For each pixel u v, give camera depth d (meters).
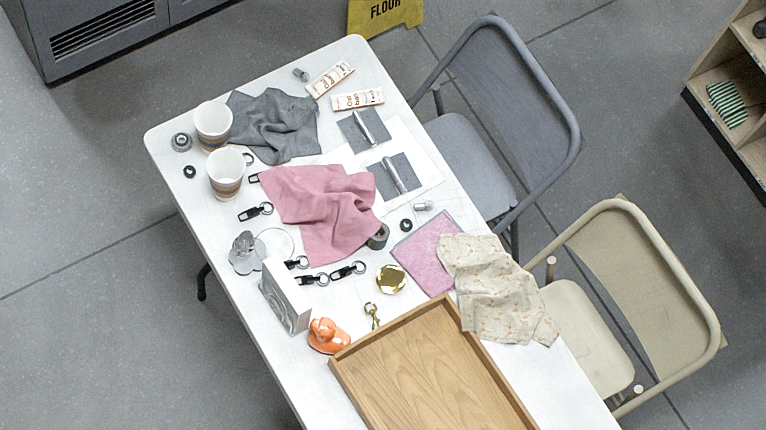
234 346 2.950
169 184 2.272
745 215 3.042
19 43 3.231
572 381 2.138
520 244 3.026
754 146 2.997
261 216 2.248
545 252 2.403
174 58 3.210
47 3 2.786
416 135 2.297
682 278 2.147
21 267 3.025
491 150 3.110
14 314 2.985
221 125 2.266
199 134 2.206
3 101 3.176
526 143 2.398
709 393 2.896
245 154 2.284
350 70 2.335
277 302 2.129
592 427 2.111
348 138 2.290
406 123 2.306
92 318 2.979
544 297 2.510
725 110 3.003
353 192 2.230
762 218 3.039
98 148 3.128
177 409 2.901
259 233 2.237
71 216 3.067
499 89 2.418
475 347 2.134
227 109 2.198
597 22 3.227
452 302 2.141
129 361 2.942
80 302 2.993
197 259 3.025
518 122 2.403
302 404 2.131
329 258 2.212
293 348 2.165
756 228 3.030
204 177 2.275
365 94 2.310
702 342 2.177
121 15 3.154
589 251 2.339
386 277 2.193
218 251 2.227
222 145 2.247
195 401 2.907
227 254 2.224
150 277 3.011
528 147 2.395
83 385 2.924
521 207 2.421
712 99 3.027
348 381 2.097
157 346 2.953
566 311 2.502
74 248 3.039
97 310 2.985
